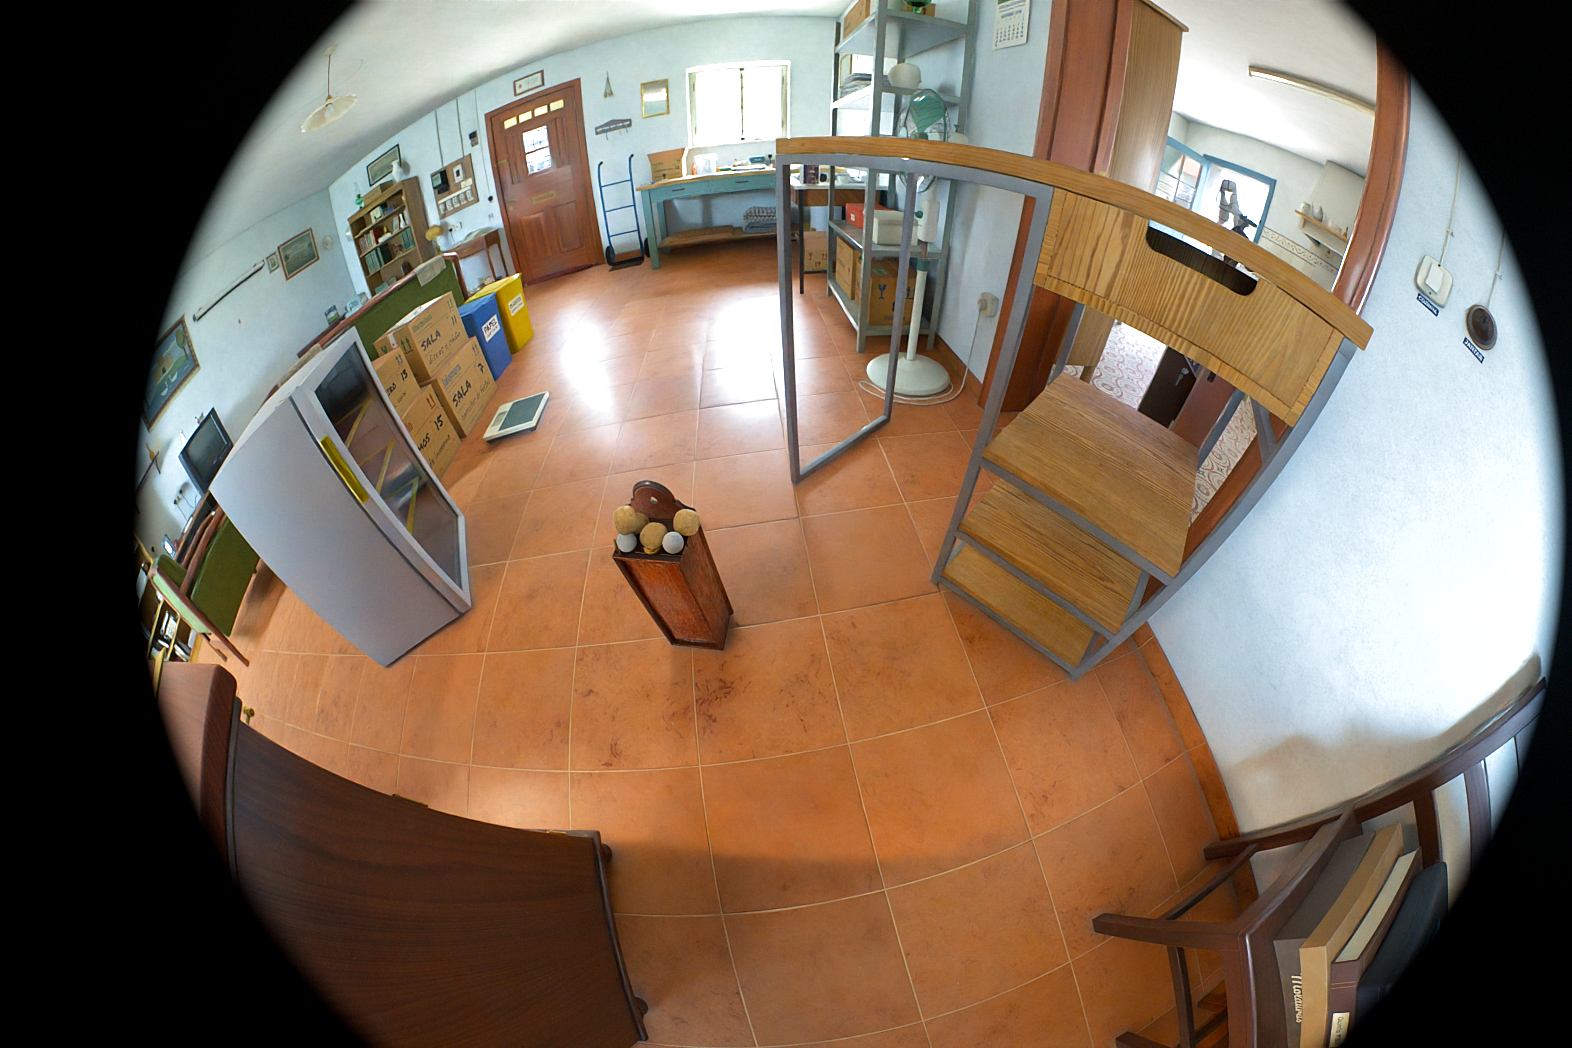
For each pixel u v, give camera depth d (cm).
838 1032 40.4
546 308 268.5
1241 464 62.7
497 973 16.8
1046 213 44.1
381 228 190.3
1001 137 107.5
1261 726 56.6
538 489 130.4
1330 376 27.1
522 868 33.7
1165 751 78.8
